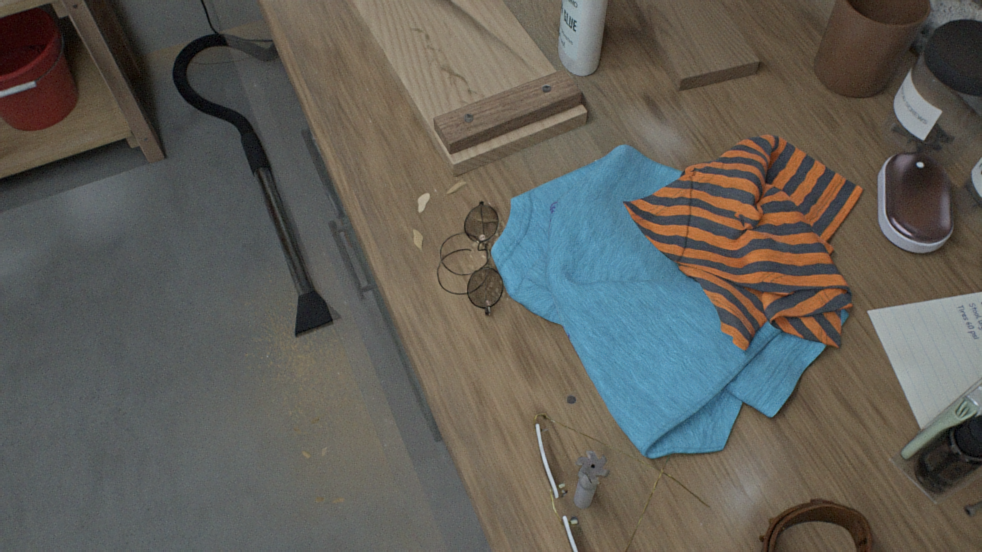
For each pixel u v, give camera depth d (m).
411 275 0.708
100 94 1.892
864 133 0.787
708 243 0.695
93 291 1.756
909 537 0.587
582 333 0.647
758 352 0.640
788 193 0.745
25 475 1.544
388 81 0.828
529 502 0.605
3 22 1.798
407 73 0.807
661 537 0.590
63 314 1.727
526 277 0.676
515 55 0.819
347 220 1.571
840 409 0.640
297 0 0.894
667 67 0.825
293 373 1.651
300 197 1.881
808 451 0.622
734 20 0.871
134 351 1.680
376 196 0.753
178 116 2.016
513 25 0.842
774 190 0.710
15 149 1.809
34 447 1.573
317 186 1.897
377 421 0.636
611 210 0.705
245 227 1.839
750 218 0.687
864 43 0.752
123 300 1.743
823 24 0.867
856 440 0.626
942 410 0.637
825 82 0.814
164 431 1.589
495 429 0.635
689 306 0.647
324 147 0.784
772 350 0.650
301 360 1.666
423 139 0.788
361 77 0.832
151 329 1.706
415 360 0.667
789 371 0.644
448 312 0.689
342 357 1.665
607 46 0.851
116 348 1.684
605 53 0.846
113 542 1.477
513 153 0.778
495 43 0.828
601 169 0.726
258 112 2.019
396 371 1.651
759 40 0.854
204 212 1.862
